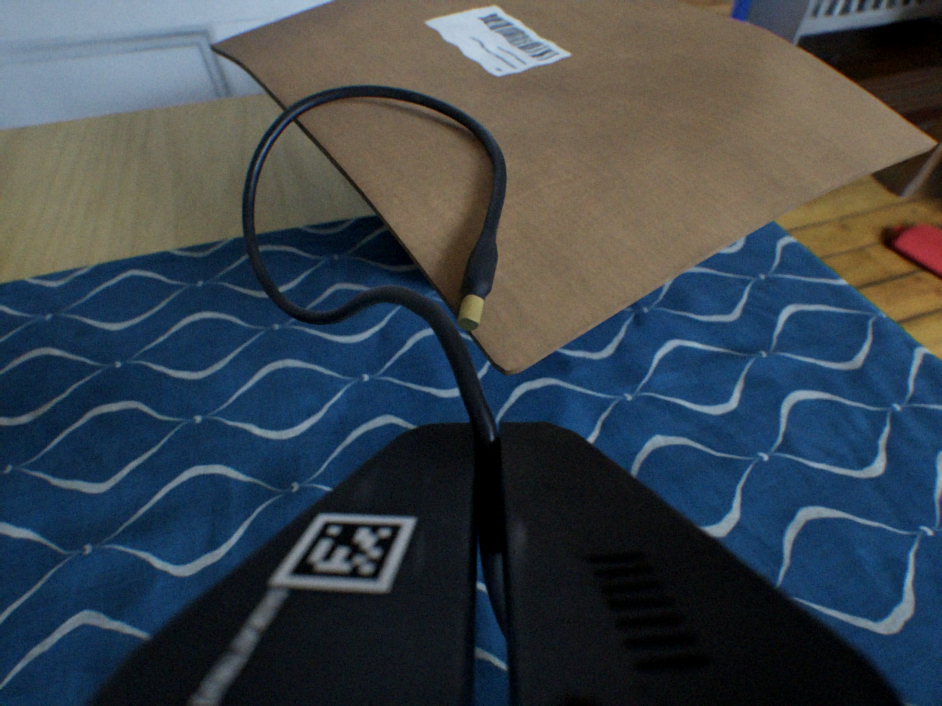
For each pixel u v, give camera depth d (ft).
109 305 0.971
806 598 0.637
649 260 0.525
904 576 0.654
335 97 0.680
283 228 1.134
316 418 0.808
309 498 0.721
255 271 0.630
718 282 1.016
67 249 1.085
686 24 0.930
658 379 0.859
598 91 0.781
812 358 0.889
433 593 0.184
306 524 0.229
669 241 0.539
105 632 0.611
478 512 0.325
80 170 1.289
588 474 0.269
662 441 0.782
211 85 1.977
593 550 0.207
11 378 0.858
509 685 0.219
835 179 0.619
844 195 5.747
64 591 0.641
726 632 0.166
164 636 0.169
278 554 0.209
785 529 0.693
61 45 1.726
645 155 0.621
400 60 0.840
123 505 0.714
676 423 0.803
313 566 0.200
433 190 0.574
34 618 0.621
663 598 0.180
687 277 1.025
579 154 0.623
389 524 0.226
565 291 0.504
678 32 0.913
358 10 0.966
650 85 0.783
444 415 0.812
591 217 0.553
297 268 1.042
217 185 1.246
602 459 0.286
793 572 0.657
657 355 0.893
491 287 0.480
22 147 1.363
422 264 0.516
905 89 7.524
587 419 0.807
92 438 0.784
